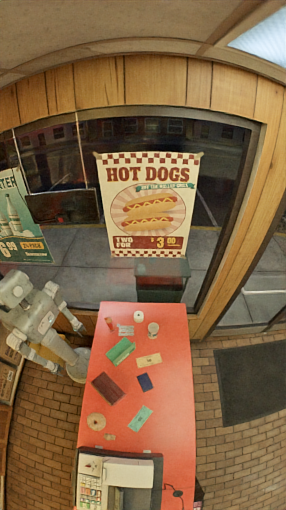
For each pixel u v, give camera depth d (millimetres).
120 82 424
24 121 494
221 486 707
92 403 814
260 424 1166
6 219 922
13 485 511
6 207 861
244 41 146
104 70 385
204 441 1152
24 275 661
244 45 165
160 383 908
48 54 231
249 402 1376
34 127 552
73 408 1409
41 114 486
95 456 508
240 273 1087
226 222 898
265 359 1704
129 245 1052
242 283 1155
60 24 106
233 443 1079
